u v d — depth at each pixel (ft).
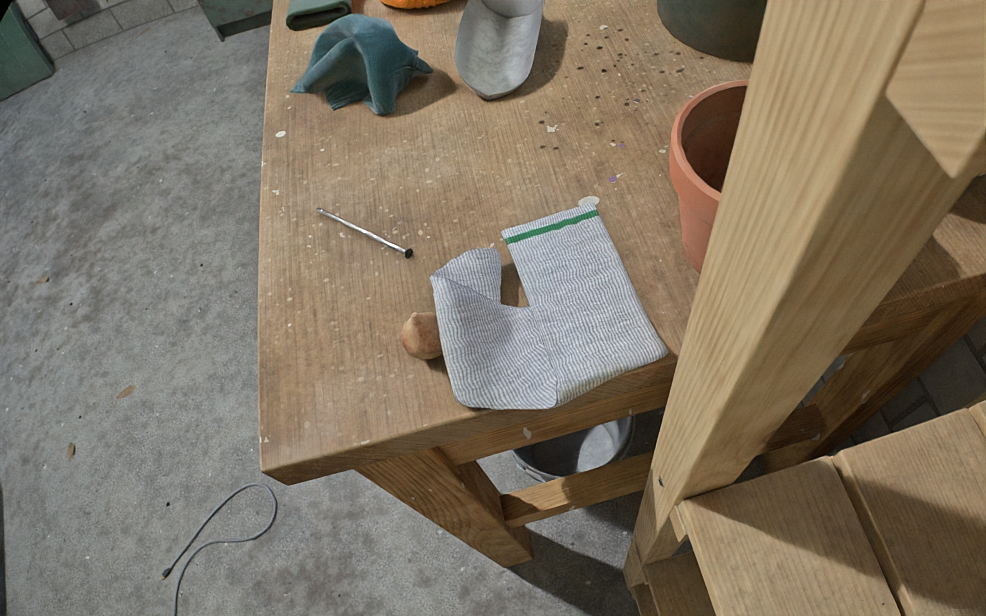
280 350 1.337
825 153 0.350
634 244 1.452
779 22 0.356
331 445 1.222
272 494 3.968
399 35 1.909
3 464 4.106
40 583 3.656
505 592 3.656
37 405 4.363
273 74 1.843
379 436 1.229
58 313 4.808
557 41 1.856
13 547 3.776
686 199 1.145
